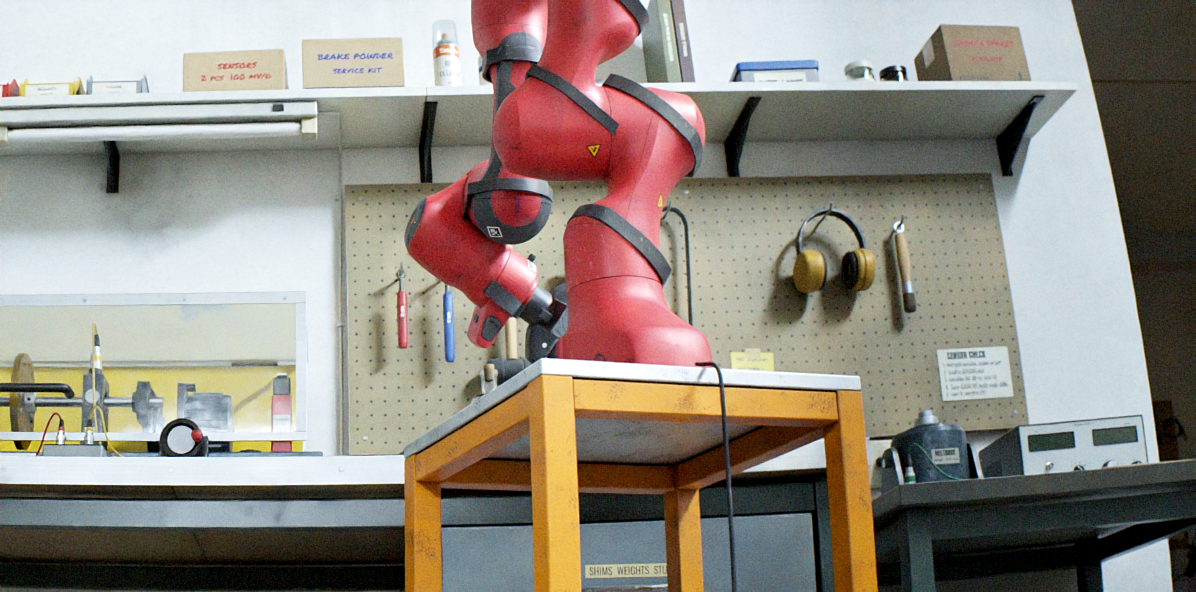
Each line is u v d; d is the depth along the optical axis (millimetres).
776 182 2680
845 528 1336
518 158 1647
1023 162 2626
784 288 2602
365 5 2985
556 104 1629
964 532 1871
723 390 1333
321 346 2740
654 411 1348
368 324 2715
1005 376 2457
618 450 1638
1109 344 2459
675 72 2624
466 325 2683
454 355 2623
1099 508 1838
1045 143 2631
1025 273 2545
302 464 1906
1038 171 2613
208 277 2825
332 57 2733
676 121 1611
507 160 1664
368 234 2779
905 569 1883
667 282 2647
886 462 2134
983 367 2472
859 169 2685
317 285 2785
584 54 1632
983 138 2652
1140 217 5768
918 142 2683
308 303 2775
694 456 1668
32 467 1961
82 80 3022
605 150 1621
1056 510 1852
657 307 1515
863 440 1367
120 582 2573
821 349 2547
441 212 1889
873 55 2766
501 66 1808
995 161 2638
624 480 1690
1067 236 2554
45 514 1983
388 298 2727
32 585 2595
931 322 2524
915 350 2512
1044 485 1836
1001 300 2512
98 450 2039
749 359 2565
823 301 2579
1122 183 5430
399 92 2649
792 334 2568
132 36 3041
